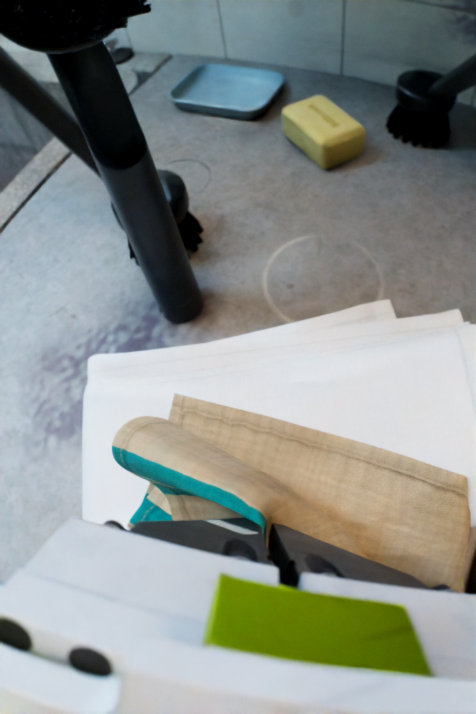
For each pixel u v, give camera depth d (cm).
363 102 42.1
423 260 31.8
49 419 29.5
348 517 18.9
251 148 40.1
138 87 50.6
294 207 35.8
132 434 17.8
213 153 40.5
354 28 39.7
